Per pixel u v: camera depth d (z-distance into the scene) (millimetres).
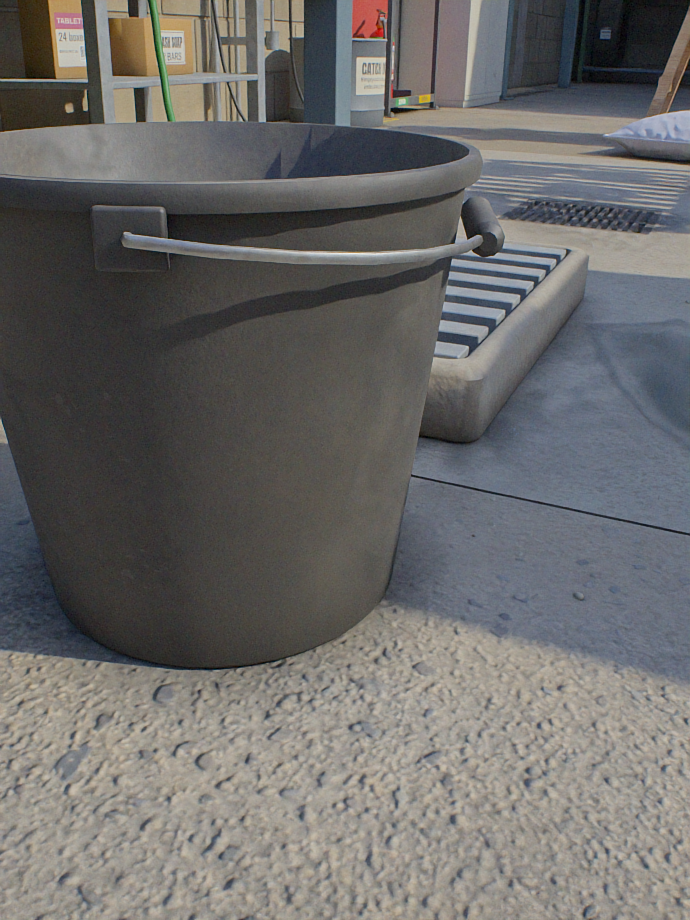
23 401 423
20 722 443
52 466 435
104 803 397
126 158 581
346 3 1346
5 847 373
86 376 391
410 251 377
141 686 470
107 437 406
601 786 411
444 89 4798
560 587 564
